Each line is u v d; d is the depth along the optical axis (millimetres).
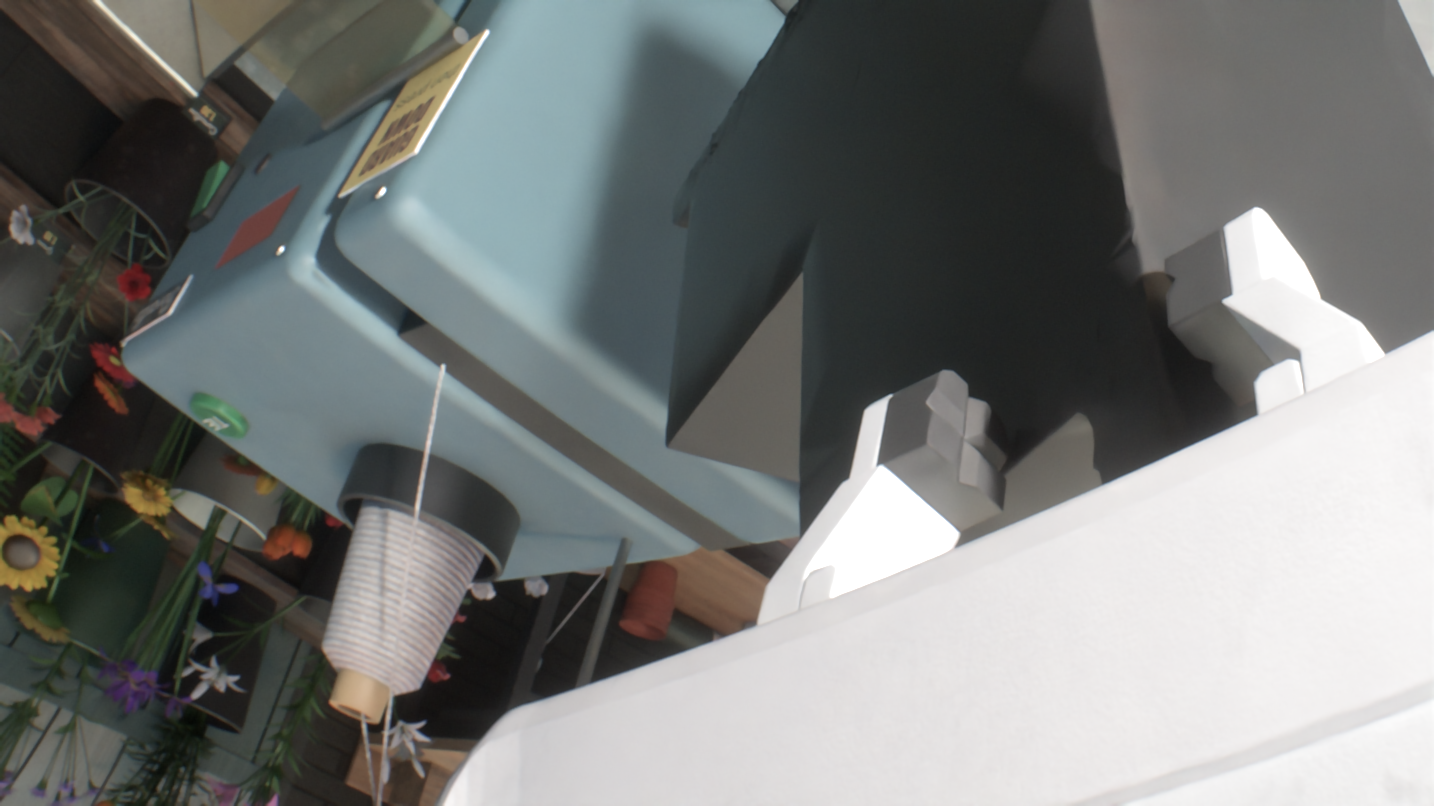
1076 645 113
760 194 349
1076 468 189
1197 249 169
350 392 530
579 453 544
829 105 324
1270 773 93
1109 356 176
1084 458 187
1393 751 88
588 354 481
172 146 1779
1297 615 101
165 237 1723
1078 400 179
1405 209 237
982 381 204
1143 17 229
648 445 518
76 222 1764
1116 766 99
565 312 476
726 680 139
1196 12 242
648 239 529
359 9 694
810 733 123
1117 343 176
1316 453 114
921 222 248
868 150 287
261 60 755
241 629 2026
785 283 304
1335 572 102
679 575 2978
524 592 2896
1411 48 297
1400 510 103
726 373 324
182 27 607
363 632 505
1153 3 235
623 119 541
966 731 112
